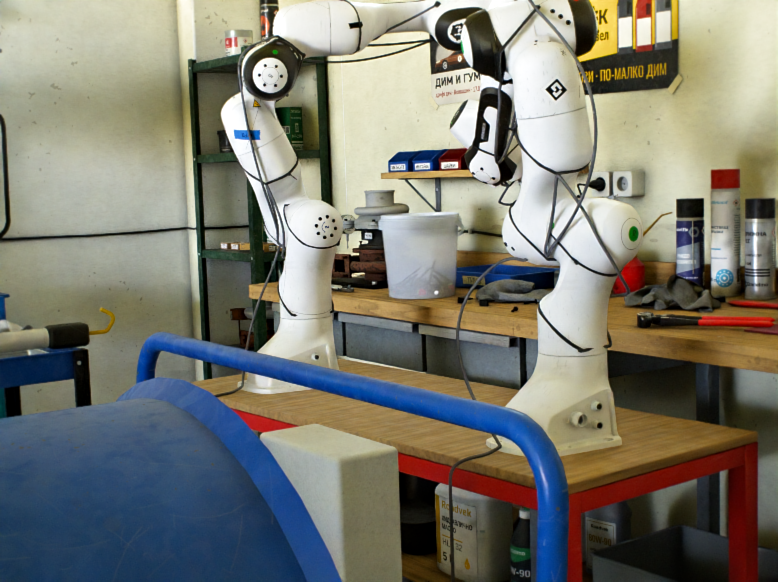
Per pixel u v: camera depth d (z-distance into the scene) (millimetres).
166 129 4541
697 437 1874
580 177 3233
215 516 1027
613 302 2654
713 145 2850
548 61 1771
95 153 4385
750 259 2610
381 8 2431
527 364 2501
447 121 3696
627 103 3068
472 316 2561
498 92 1899
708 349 2032
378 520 1019
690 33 2878
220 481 1065
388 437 1948
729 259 2680
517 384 2518
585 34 1846
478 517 2805
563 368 1845
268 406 2245
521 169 2335
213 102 4506
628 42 3041
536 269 3133
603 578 2498
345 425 2052
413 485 3574
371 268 3211
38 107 4251
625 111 3076
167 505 1022
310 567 1014
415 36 3795
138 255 4508
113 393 4486
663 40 2945
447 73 3669
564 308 1836
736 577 1918
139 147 4483
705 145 2870
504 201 3504
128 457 1070
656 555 2652
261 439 1100
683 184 2937
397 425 2038
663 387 3049
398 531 1032
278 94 2301
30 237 4253
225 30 4515
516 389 2522
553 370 1853
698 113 2879
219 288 4571
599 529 2843
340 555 1001
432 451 1842
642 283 2779
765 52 2705
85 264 4390
